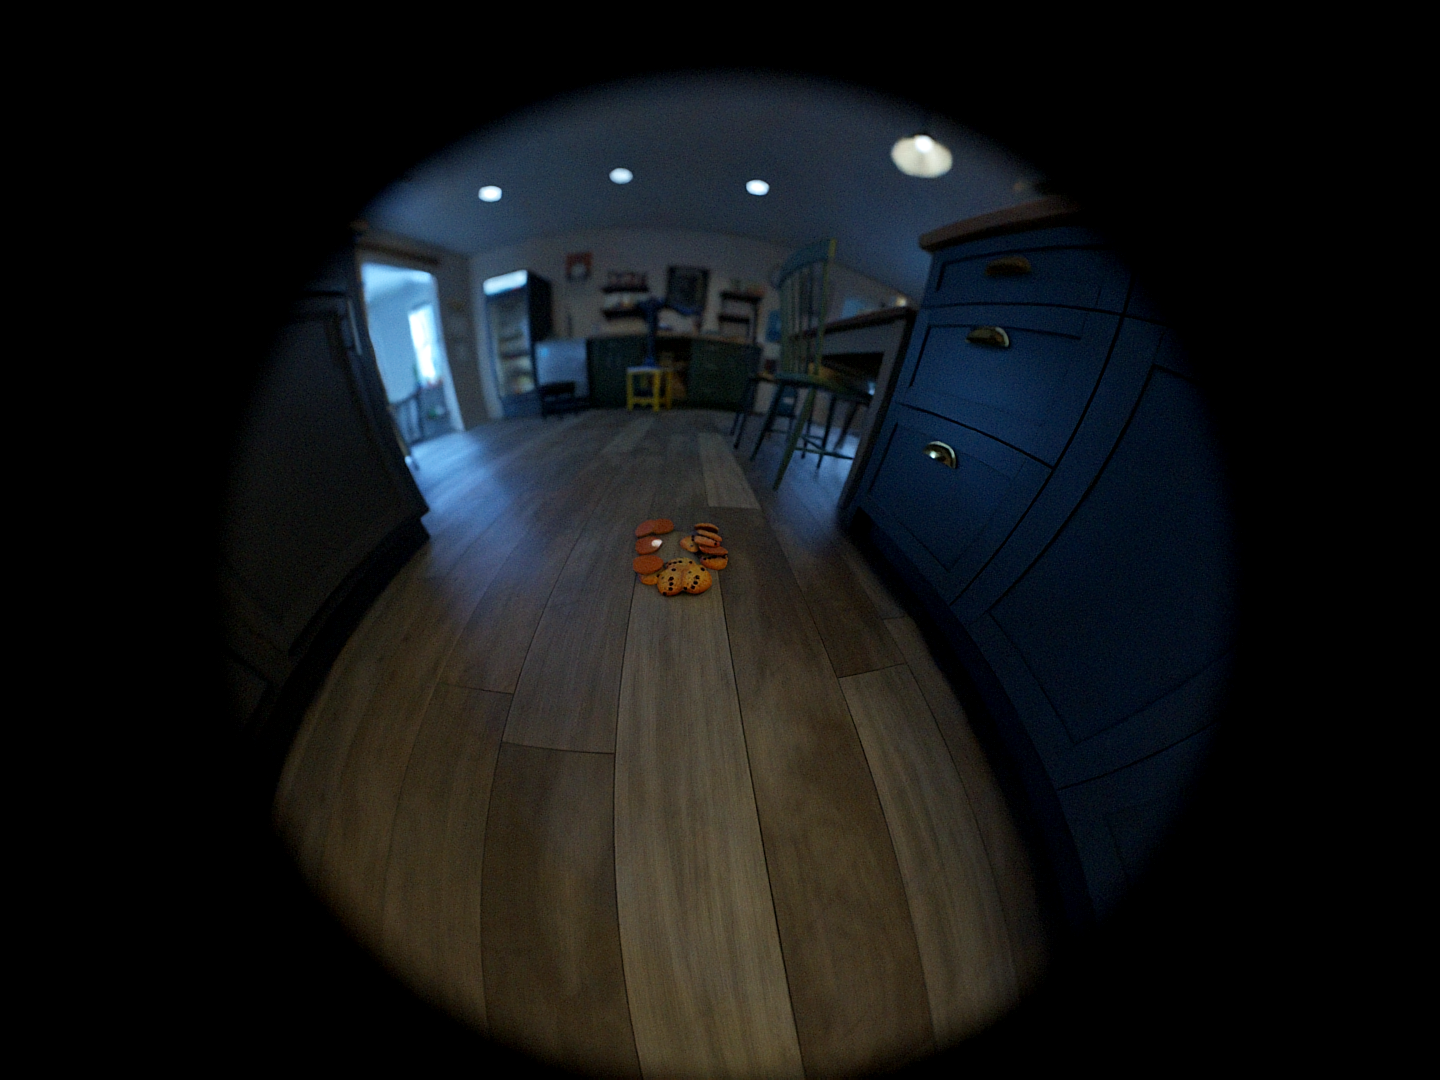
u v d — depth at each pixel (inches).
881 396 23.86
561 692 12.52
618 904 5.46
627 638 16.03
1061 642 7.61
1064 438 6.24
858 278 70.35
